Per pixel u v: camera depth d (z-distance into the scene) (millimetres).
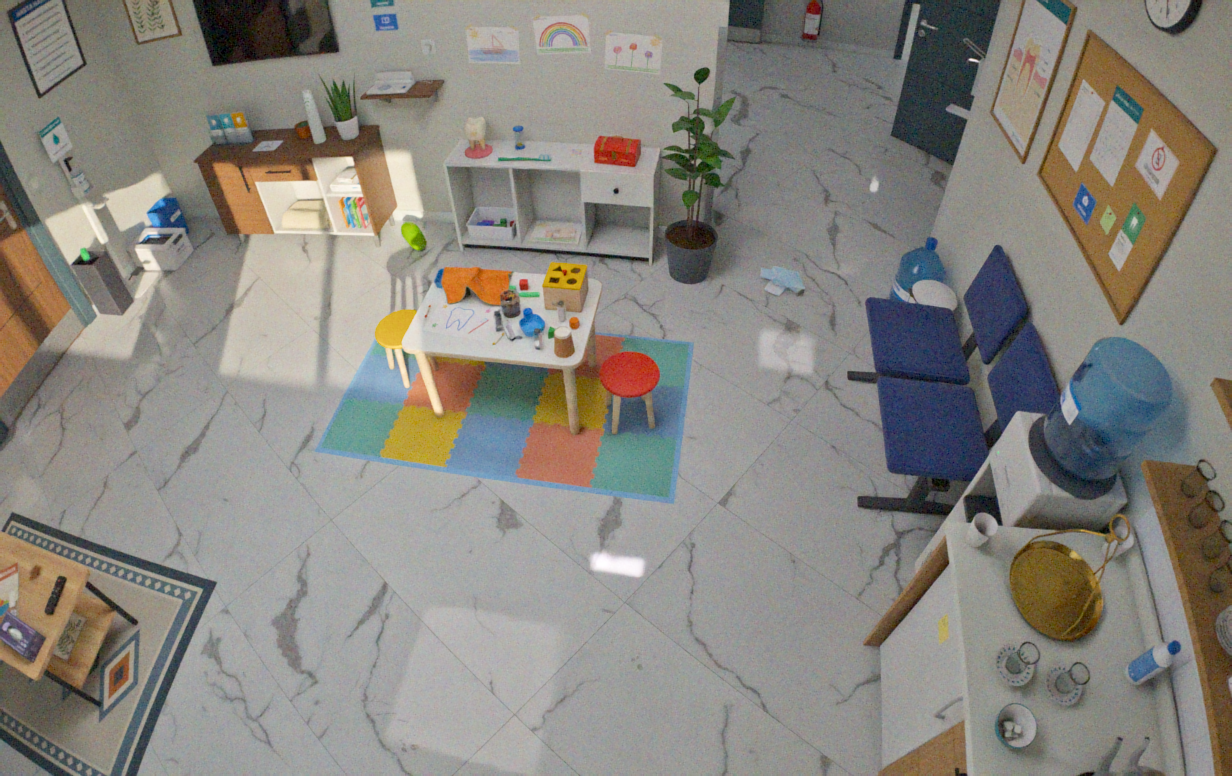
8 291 2930
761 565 2607
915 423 2510
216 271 3950
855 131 5115
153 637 2318
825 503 2793
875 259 3933
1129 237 1713
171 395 3222
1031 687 1376
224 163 3580
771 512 2769
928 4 4159
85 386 3279
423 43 3259
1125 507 1658
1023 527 1766
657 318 3559
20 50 2564
